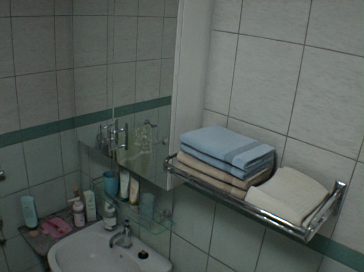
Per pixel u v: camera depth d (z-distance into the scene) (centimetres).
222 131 93.6
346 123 75.5
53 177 160.7
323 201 78.5
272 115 88.7
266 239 101.1
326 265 88.7
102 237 149.6
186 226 125.4
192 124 102.3
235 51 90.9
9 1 115.8
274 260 101.1
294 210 70.2
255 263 106.8
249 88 91.2
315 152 82.9
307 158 84.9
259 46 85.5
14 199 146.4
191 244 126.4
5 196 142.2
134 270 138.5
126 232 139.7
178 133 98.3
